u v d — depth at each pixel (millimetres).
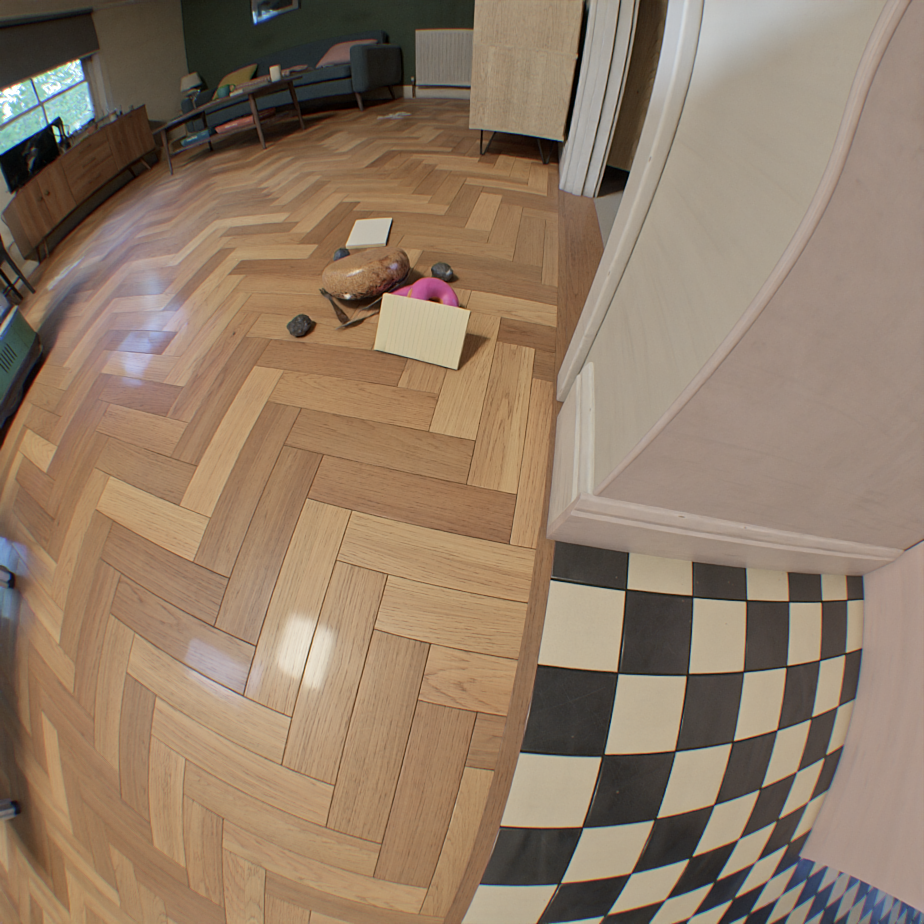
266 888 167
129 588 373
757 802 218
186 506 442
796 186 76
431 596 404
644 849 223
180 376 562
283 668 351
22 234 814
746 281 127
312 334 607
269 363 573
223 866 173
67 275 916
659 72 155
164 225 963
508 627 387
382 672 358
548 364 582
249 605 384
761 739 282
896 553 281
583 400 403
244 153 1429
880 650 251
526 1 485
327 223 830
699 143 152
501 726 331
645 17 385
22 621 284
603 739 318
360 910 172
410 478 476
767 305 118
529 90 840
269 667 350
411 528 443
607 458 310
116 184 1734
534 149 1268
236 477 468
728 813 224
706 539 343
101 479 452
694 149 161
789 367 140
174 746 274
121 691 294
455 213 853
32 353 545
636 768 294
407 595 403
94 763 201
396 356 581
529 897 196
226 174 1217
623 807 267
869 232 56
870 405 129
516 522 450
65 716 227
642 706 335
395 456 492
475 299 660
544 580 414
